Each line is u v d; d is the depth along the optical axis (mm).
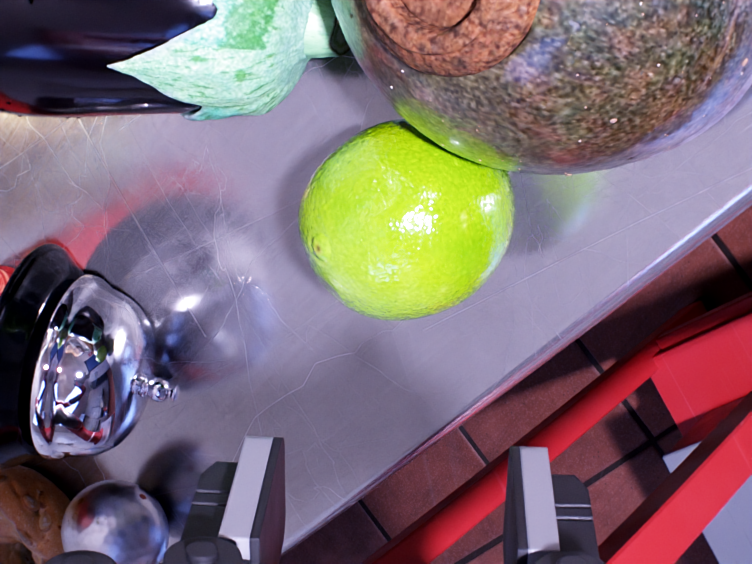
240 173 463
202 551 209
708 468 687
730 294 1336
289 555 1842
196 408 514
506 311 417
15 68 386
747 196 359
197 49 376
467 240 367
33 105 401
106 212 509
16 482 572
